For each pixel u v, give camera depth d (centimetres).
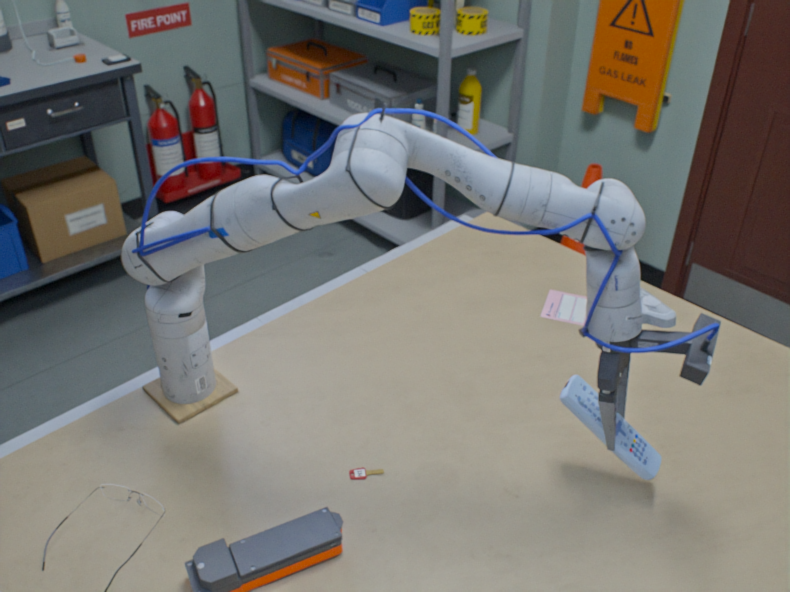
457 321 154.8
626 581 105.1
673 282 303.4
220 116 366.7
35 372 266.3
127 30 317.6
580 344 148.9
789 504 116.4
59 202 282.1
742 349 148.0
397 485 119.1
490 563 107.5
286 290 309.9
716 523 113.4
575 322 154.7
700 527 112.8
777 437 128.3
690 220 287.3
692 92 269.0
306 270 322.4
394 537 111.0
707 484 119.7
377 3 297.6
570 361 144.6
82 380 263.2
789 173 253.9
